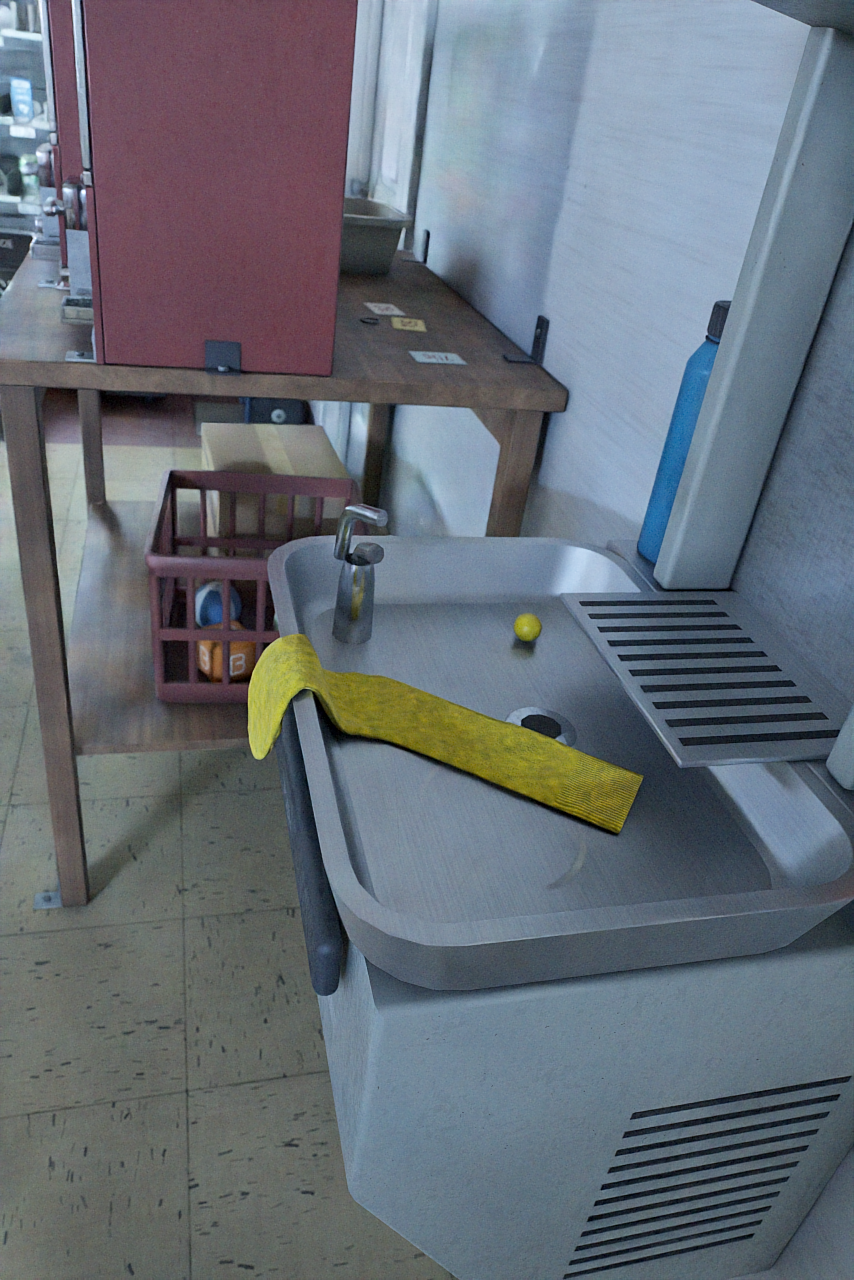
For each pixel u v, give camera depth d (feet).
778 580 2.446
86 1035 4.311
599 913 1.548
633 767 2.170
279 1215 3.749
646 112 3.255
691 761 1.912
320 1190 3.852
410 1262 3.662
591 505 3.753
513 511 4.230
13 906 4.882
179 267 3.295
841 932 1.862
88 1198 3.714
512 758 2.106
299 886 2.011
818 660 2.299
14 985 4.486
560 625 2.706
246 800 5.792
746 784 2.082
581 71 3.758
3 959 4.601
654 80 3.198
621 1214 2.226
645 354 3.298
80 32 2.867
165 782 5.840
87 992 4.503
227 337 3.463
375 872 1.785
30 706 6.314
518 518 4.257
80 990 4.508
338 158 3.224
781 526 2.429
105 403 11.584
